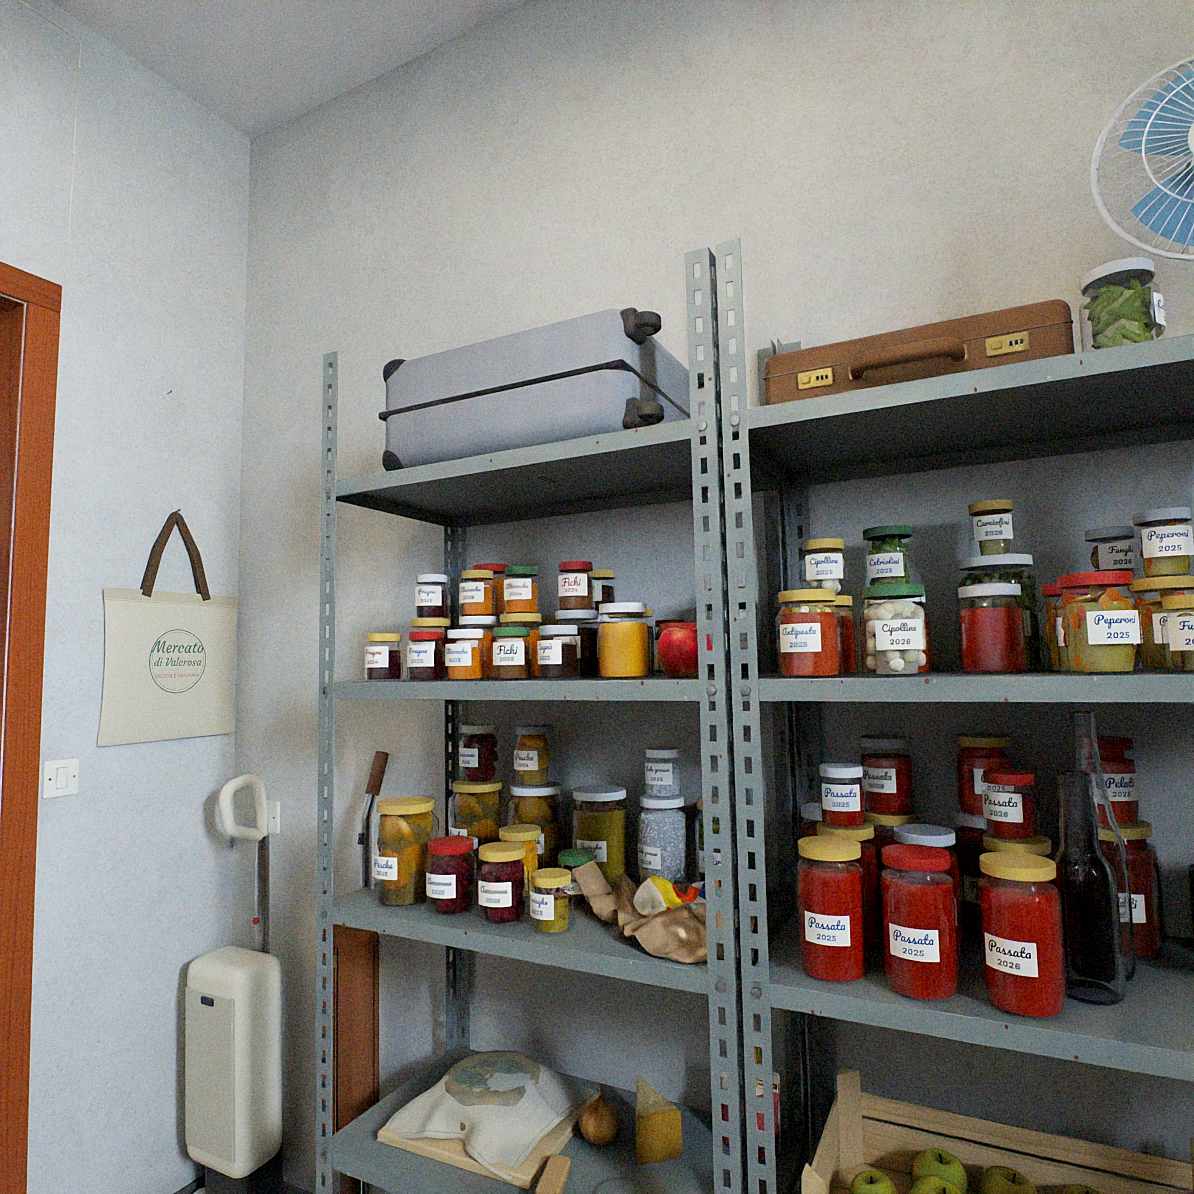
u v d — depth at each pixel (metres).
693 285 1.059
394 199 1.886
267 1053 1.708
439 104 1.840
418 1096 1.315
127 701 1.737
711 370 1.038
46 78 1.675
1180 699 0.776
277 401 2.030
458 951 1.619
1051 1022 0.824
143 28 1.775
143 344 1.849
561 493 1.484
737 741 0.985
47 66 1.678
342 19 1.769
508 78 1.747
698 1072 1.379
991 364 0.946
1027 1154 1.137
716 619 1.010
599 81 1.631
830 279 1.372
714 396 1.036
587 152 1.632
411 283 1.839
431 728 1.714
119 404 1.788
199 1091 1.691
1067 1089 1.120
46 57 1.677
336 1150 1.253
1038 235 1.221
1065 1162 1.114
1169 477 1.118
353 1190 1.554
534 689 1.134
